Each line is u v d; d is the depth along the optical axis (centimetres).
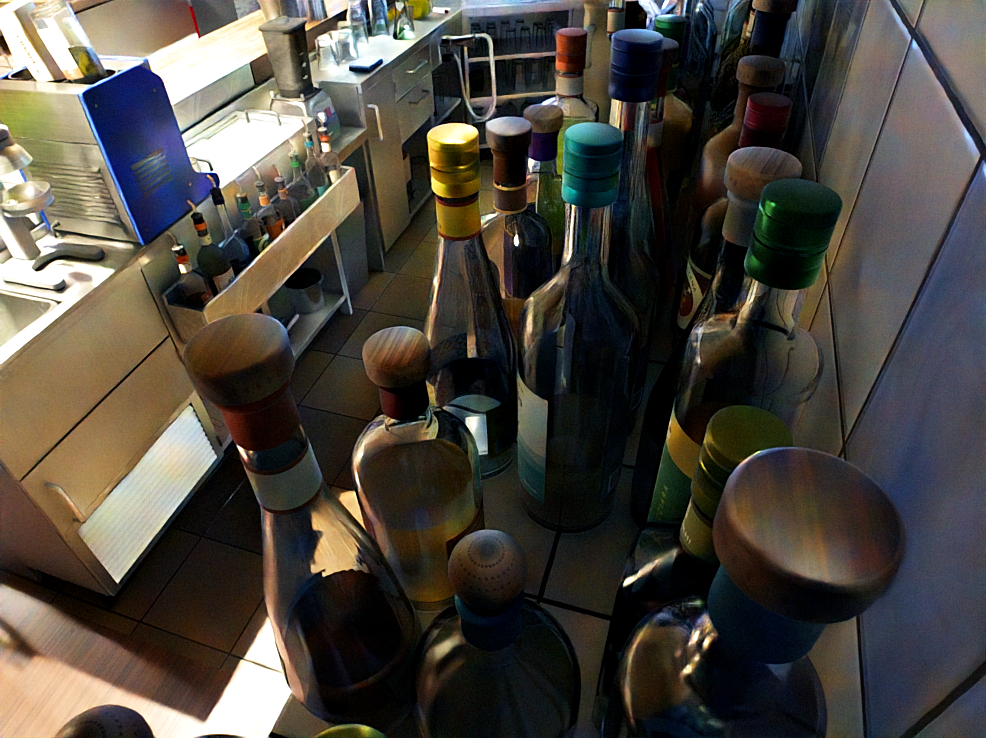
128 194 157.9
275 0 269.8
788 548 13.4
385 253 321.5
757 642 15.7
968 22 24.7
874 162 35.6
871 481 14.5
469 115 375.7
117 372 166.2
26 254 157.9
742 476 14.8
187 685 170.7
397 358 36.4
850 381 32.7
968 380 19.8
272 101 241.0
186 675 172.7
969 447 19.0
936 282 23.8
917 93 29.8
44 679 171.7
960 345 20.9
